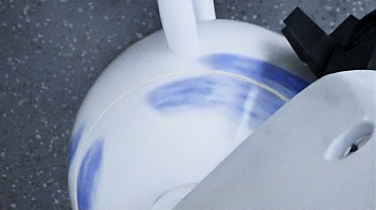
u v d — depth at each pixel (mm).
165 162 139
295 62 151
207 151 137
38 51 213
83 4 206
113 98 151
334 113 69
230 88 141
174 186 138
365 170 53
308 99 81
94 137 151
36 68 215
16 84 218
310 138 68
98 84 160
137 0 203
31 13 210
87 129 154
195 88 142
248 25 161
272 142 77
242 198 68
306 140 68
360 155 56
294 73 148
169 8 144
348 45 111
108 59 210
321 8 193
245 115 139
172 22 145
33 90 218
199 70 144
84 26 208
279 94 143
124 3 204
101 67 211
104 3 205
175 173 138
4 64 217
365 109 64
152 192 140
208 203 77
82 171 154
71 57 212
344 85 74
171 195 134
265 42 153
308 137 69
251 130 138
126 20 205
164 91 144
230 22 161
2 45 215
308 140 68
